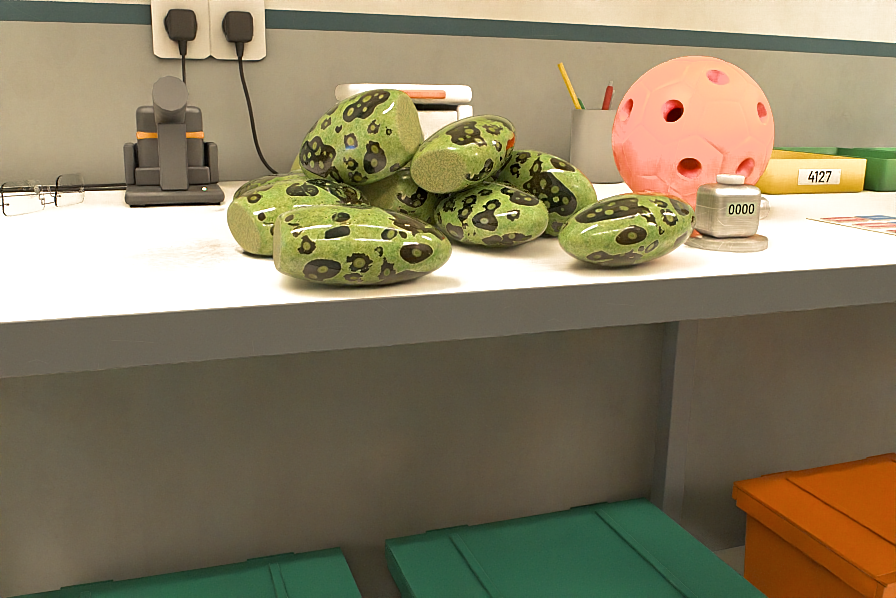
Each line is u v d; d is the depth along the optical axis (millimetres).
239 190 703
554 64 1255
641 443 1472
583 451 1434
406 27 1169
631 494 1490
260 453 1241
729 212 660
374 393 1280
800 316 1527
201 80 1095
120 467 1176
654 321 558
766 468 1586
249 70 1112
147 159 905
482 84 1225
